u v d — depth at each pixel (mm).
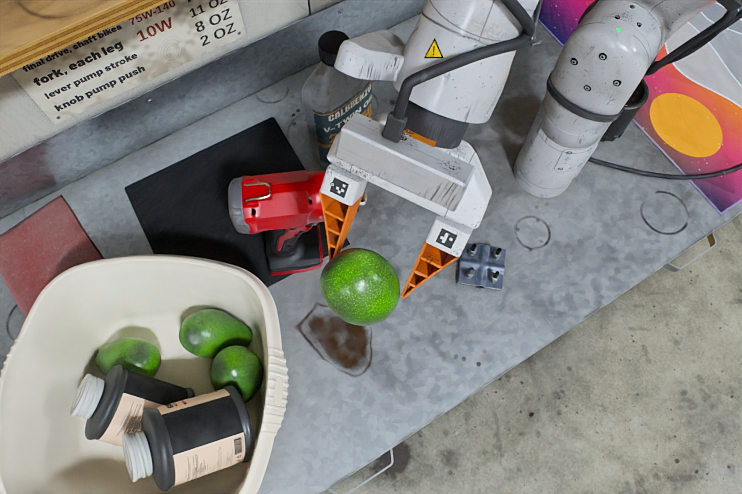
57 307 677
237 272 667
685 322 1723
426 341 790
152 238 848
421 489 1542
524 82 962
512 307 809
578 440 1591
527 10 354
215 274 681
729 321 1724
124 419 635
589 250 843
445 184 362
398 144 369
